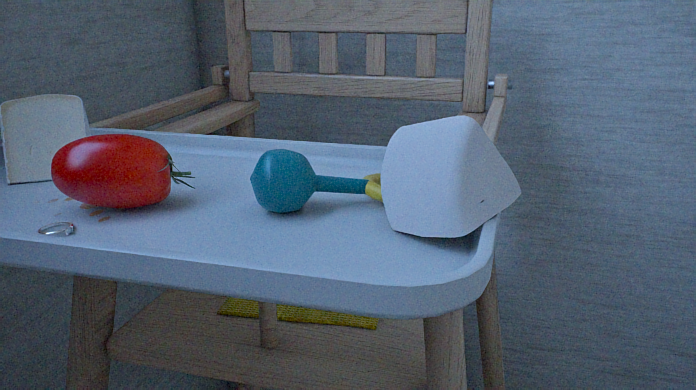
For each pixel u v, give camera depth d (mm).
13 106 497
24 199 452
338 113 992
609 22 840
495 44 890
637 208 909
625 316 967
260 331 607
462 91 778
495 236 353
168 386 1031
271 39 984
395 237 380
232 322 657
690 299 930
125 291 893
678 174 878
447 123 360
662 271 928
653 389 994
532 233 966
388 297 290
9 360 699
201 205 437
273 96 1015
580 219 938
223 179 495
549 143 914
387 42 933
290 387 567
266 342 605
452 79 777
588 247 948
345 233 386
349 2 781
